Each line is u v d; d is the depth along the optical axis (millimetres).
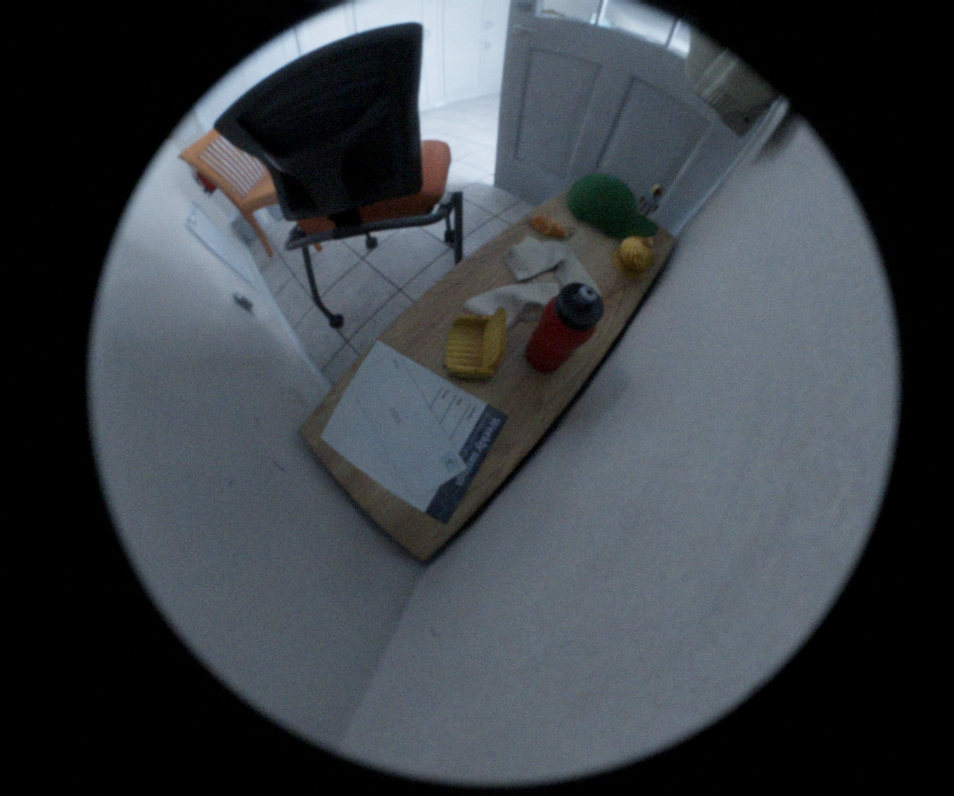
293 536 209
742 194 197
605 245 528
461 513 385
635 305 493
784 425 51
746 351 100
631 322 509
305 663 66
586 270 504
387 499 382
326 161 277
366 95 203
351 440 400
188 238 268
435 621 165
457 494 392
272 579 128
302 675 50
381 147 347
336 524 306
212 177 298
